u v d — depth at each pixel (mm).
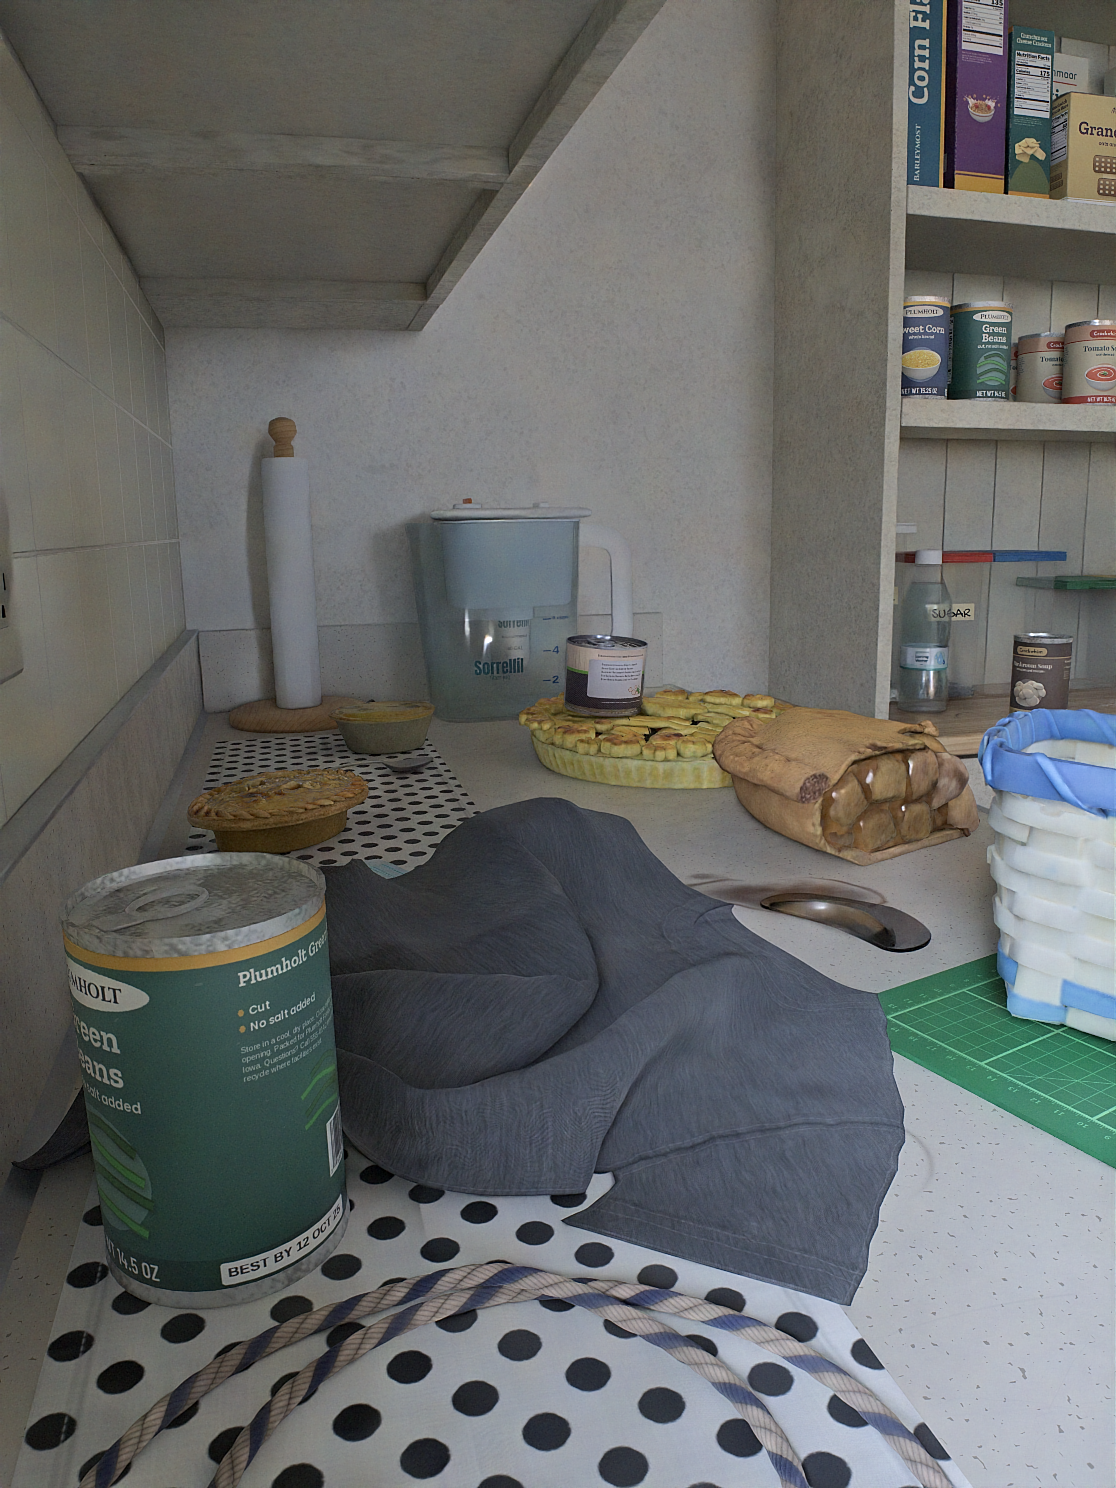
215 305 1099
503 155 707
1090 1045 430
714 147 1328
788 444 1376
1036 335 1316
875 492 1183
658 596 1424
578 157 1288
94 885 315
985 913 588
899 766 671
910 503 1479
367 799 857
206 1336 282
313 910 301
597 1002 469
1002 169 1174
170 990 273
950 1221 327
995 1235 320
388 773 947
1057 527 1549
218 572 1275
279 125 654
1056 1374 264
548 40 545
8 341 474
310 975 299
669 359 1366
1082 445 1534
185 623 1268
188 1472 239
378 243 943
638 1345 278
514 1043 394
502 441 1332
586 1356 275
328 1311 284
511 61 570
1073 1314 285
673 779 875
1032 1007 422
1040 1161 357
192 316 1152
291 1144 297
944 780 702
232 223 865
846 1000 473
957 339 1199
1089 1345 273
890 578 1190
